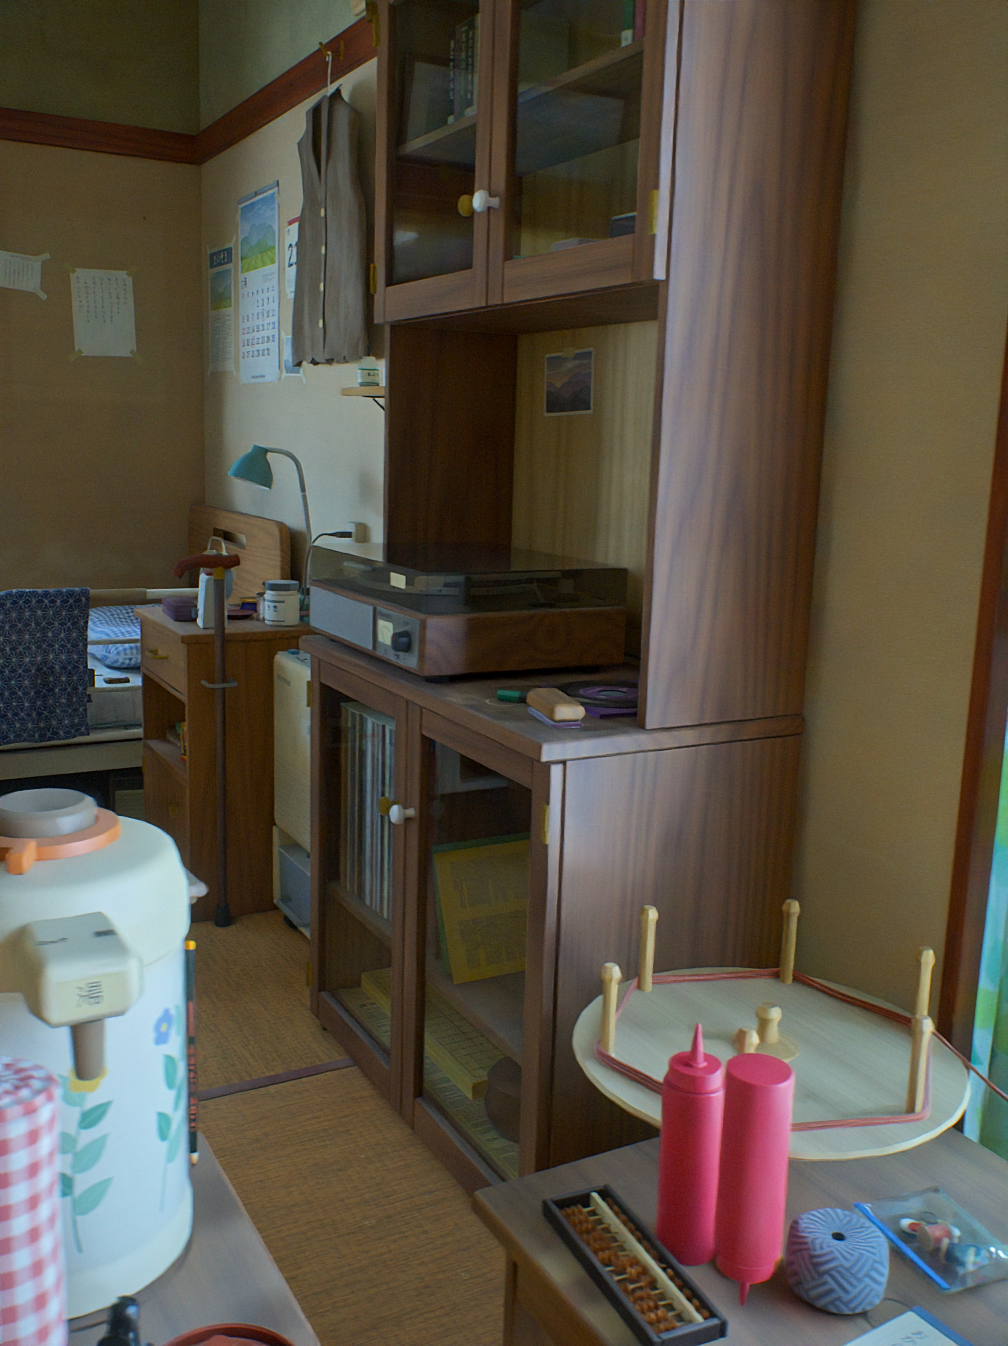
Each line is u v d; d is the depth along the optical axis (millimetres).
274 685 2557
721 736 1516
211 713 2595
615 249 1426
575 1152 1528
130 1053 810
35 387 3712
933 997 1467
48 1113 551
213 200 3736
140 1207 835
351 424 2908
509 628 1718
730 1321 994
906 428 1449
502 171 1636
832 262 1478
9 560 3761
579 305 1631
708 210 1382
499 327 1997
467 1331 1473
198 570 3876
